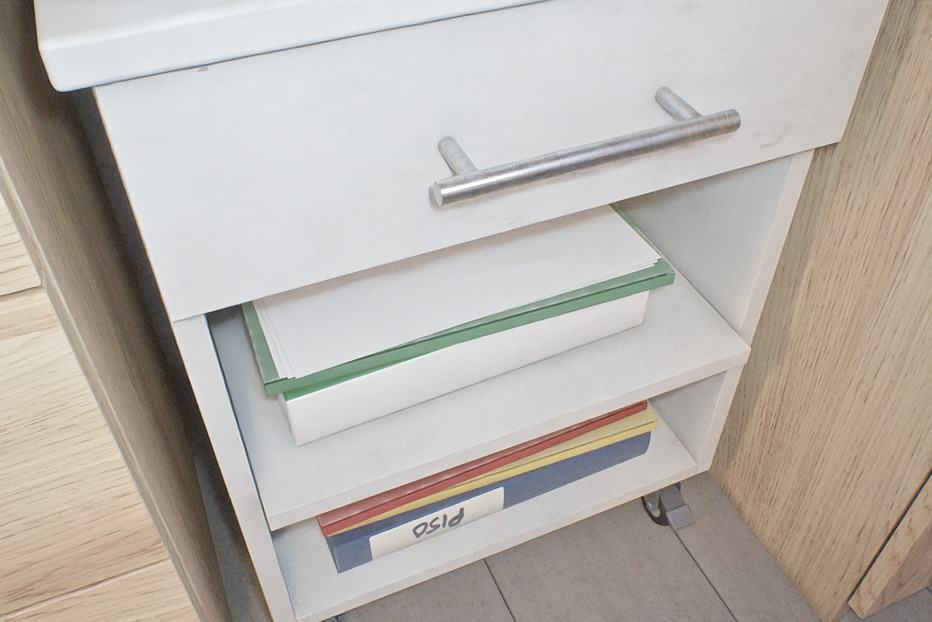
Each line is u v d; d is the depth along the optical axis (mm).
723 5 435
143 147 358
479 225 466
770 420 777
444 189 385
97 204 677
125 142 353
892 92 547
